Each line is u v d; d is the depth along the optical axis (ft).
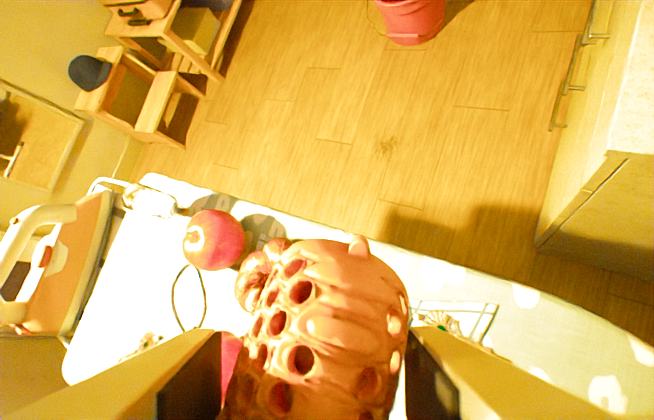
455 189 4.058
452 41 4.592
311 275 0.241
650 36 1.285
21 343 2.405
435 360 0.228
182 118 6.632
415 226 4.144
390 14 4.336
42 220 1.872
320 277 0.237
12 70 5.011
